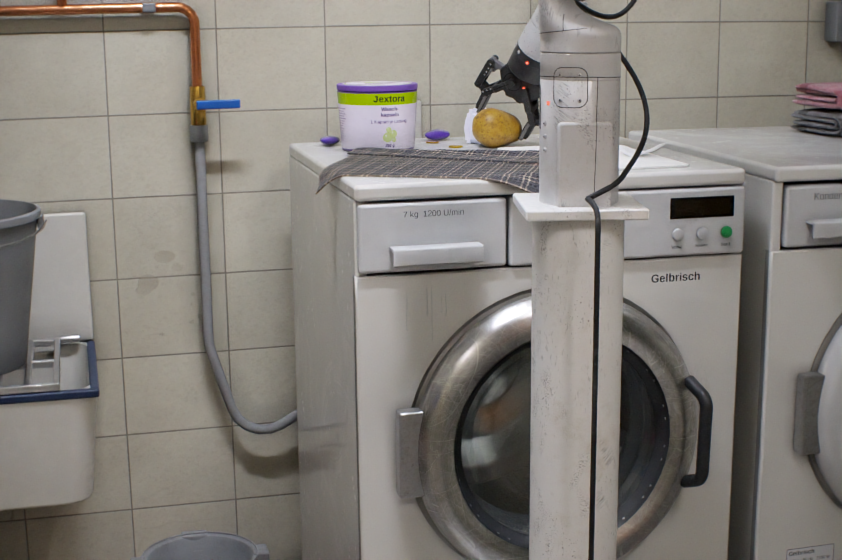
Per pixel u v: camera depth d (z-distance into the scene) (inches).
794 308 82.36
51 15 92.70
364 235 74.16
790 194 80.49
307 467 96.00
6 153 93.88
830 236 80.64
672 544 83.68
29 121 93.83
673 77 105.58
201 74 95.30
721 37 105.91
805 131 100.05
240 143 97.98
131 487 101.34
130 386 99.69
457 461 77.29
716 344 81.47
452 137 97.16
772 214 80.82
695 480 79.27
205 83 96.42
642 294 79.48
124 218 96.97
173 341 99.81
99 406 99.40
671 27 104.65
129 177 96.45
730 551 88.95
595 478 60.62
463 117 101.89
